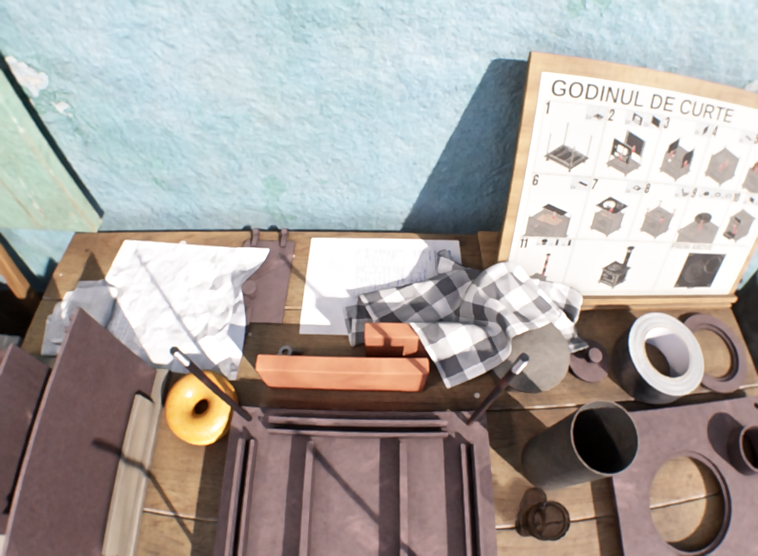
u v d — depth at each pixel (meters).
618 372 0.512
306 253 0.628
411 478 0.409
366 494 0.398
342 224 0.675
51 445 0.293
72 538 0.297
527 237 0.510
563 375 0.452
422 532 0.377
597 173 0.459
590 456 0.414
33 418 0.342
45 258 0.752
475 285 0.521
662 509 0.413
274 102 0.478
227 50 0.415
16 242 0.702
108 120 0.482
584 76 0.396
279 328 0.554
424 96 0.472
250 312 0.559
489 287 0.515
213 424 0.437
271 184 0.597
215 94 0.463
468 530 0.365
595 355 0.508
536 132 0.433
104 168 0.554
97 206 0.623
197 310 0.565
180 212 0.644
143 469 0.424
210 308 0.567
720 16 0.348
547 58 0.388
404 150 0.544
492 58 0.426
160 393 0.480
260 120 0.500
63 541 0.284
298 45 0.415
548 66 0.393
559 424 0.377
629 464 0.318
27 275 0.811
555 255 0.525
